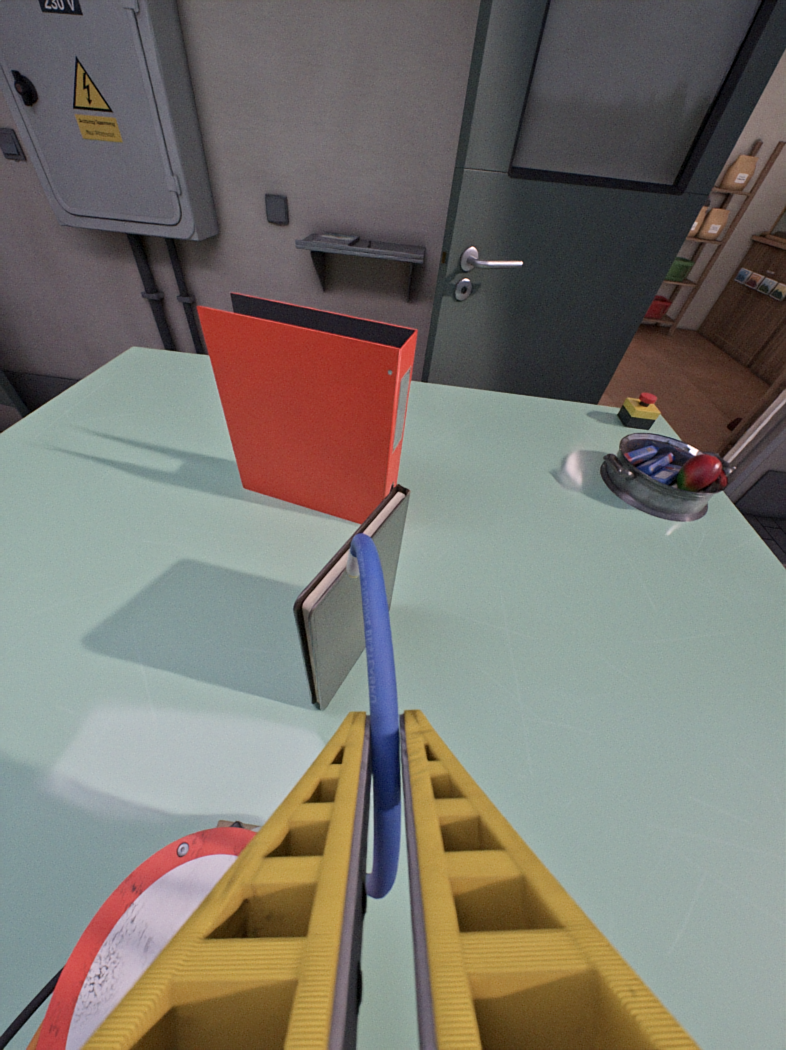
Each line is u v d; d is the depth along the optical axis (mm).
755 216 3579
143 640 492
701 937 339
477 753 432
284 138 1167
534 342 1240
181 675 465
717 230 3468
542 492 779
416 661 503
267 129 1156
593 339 1340
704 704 493
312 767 63
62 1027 147
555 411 1034
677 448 841
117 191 1168
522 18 685
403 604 563
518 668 508
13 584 533
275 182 1247
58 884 330
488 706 470
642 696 494
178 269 1431
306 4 975
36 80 1006
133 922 168
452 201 875
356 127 1133
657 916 347
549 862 369
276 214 1296
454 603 572
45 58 975
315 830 51
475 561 634
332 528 660
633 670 519
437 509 716
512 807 398
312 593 293
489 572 619
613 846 382
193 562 585
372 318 1522
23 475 689
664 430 1011
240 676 471
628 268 1184
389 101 1087
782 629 587
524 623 557
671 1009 308
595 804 406
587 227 1031
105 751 403
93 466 722
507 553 652
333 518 677
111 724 421
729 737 466
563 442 923
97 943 163
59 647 476
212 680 464
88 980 155
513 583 608
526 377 1336
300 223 1321
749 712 490
